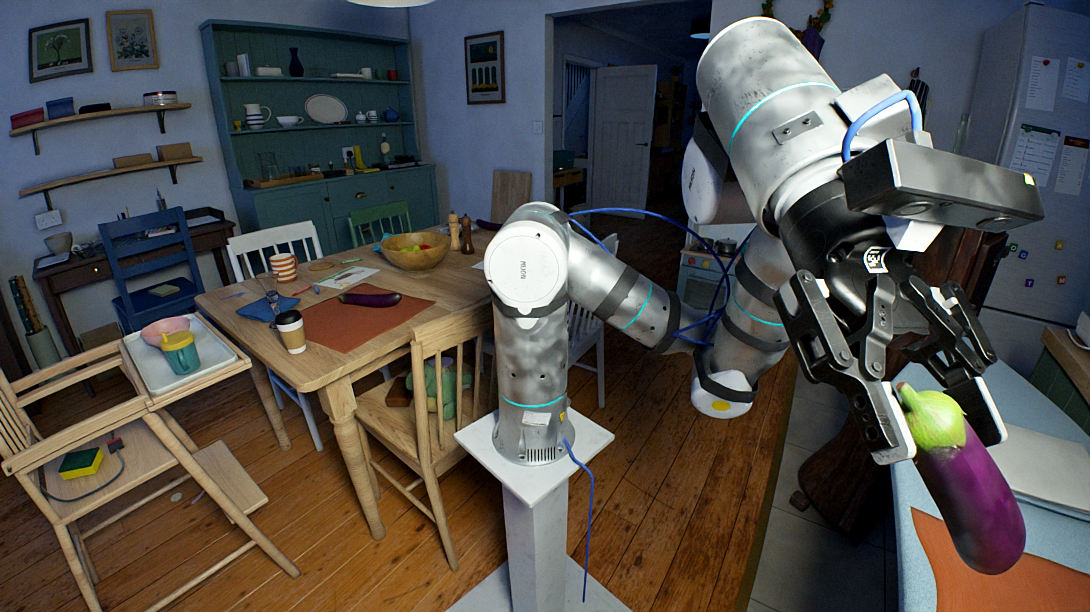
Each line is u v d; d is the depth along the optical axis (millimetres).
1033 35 1081
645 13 4520
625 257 4119
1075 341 727
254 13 2493
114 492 764
